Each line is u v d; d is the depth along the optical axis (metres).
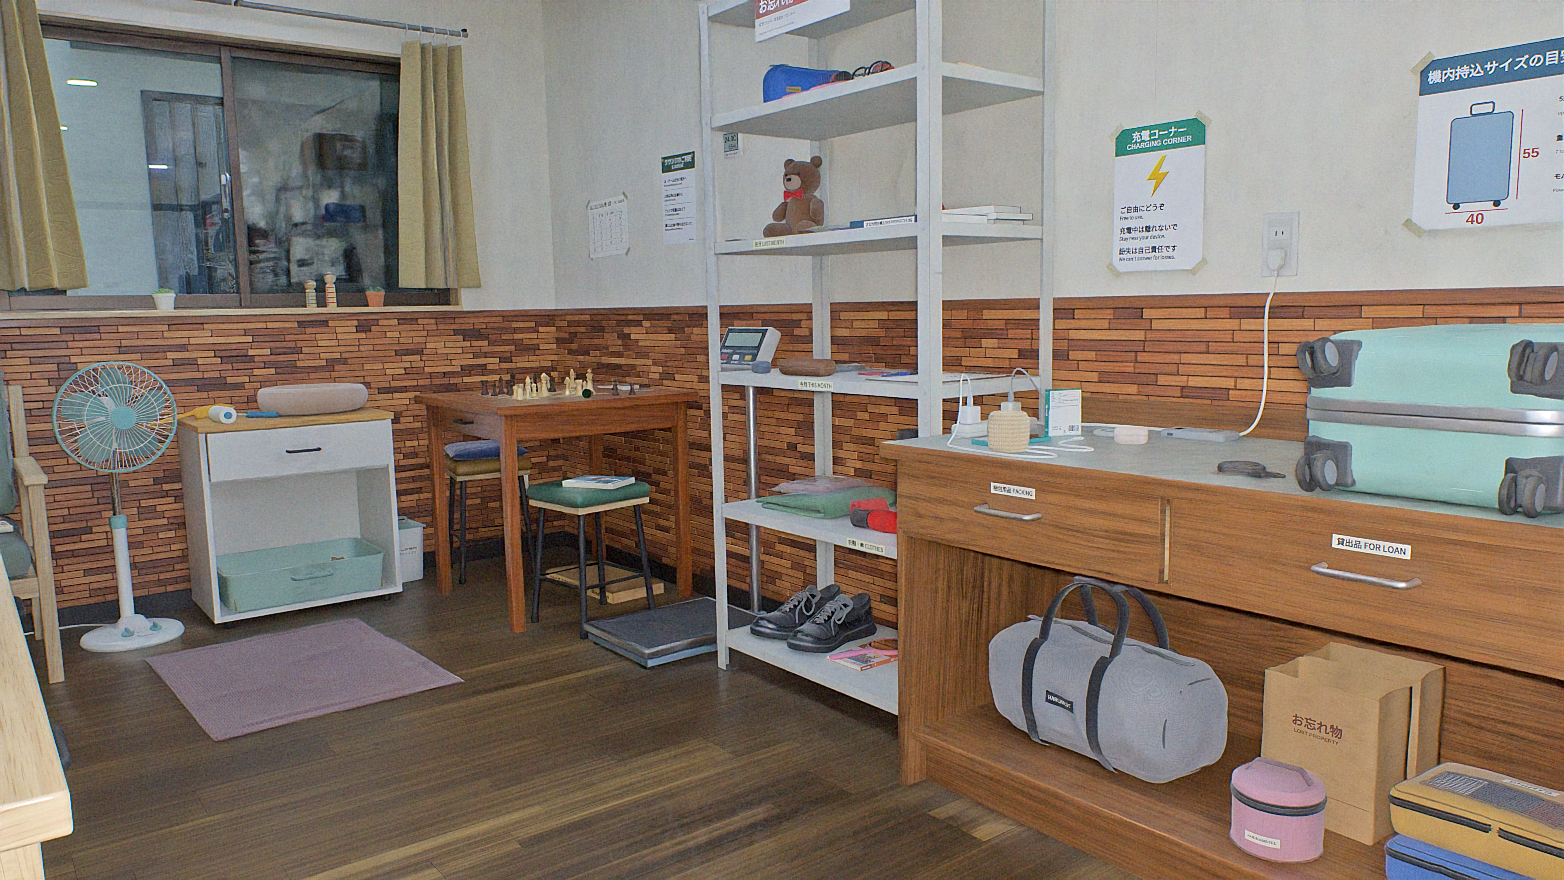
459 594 3.867
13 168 3.240
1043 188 2.436
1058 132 2.452
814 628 2.830
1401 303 1.900
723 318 3.552
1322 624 1.531
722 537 2.990
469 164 4.133
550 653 3.181
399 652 3.205
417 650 3.235
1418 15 1.849
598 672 3.006
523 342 4.440
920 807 2.163
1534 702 1.771
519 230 4.393
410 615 3.611
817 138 3.023
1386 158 1.910
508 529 3.347
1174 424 2.256
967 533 2.023
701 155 3.574
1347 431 1.470
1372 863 1.684
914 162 2.815
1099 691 1.964
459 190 4.170
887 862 1.953
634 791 2.270
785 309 3.276
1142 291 2.320
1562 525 1.276
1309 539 1.511
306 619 3.589
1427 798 1.583
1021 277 2.574
